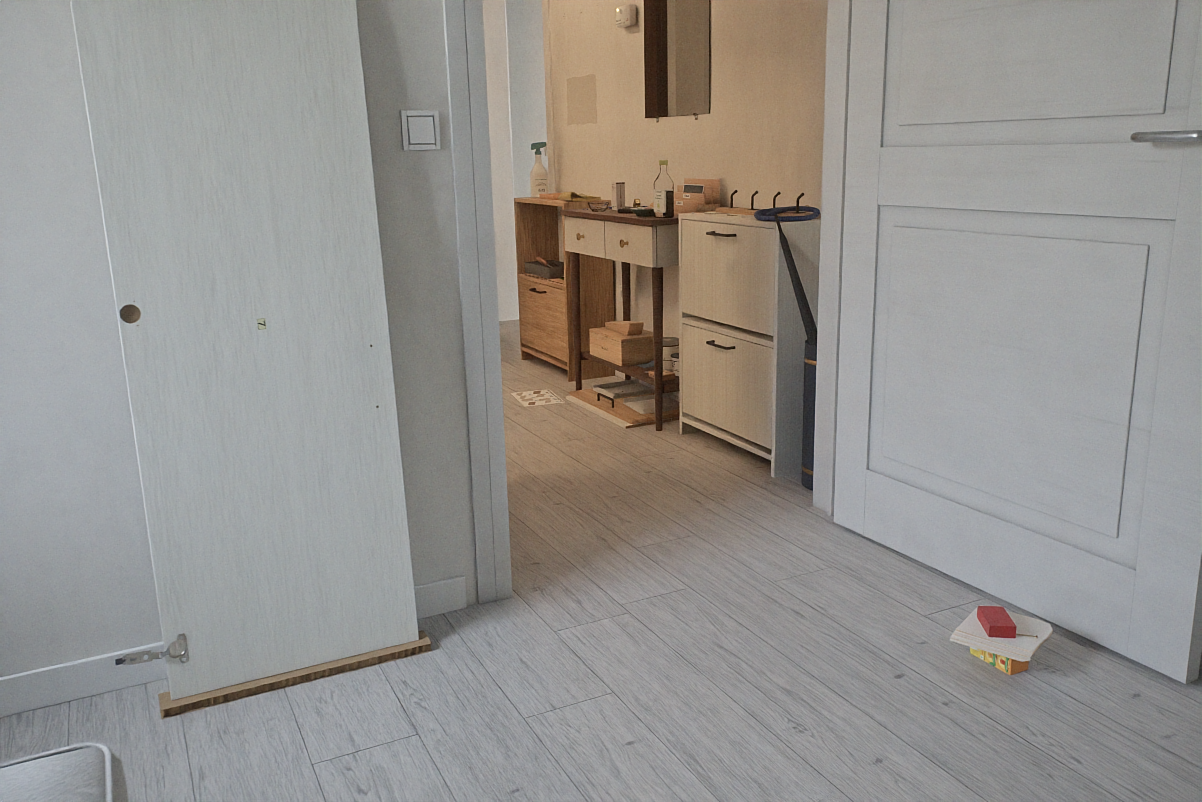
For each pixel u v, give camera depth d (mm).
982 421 2326
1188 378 1883
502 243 6226
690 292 3575
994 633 2024
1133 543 2038
